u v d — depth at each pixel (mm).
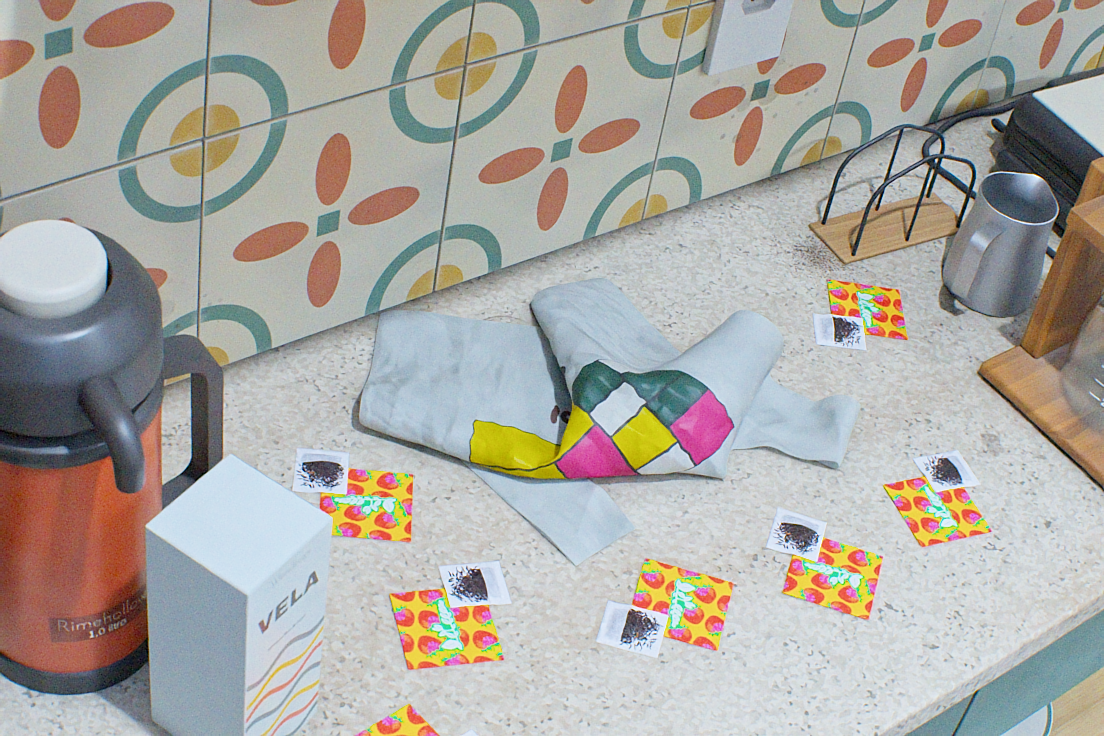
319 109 1163
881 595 1197
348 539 1166
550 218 1380
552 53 1263
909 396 1349
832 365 1362
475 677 1099
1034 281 1424
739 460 1273
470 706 1083
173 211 1140
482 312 1348
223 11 1062
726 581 1185
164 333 1205
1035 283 1427
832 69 1480
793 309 1404
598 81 1312
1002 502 1279
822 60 1464
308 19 1108
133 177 1101
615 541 1199
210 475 957
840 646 1159
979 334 1417
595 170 1376
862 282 1443
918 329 1410
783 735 1099
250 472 963
